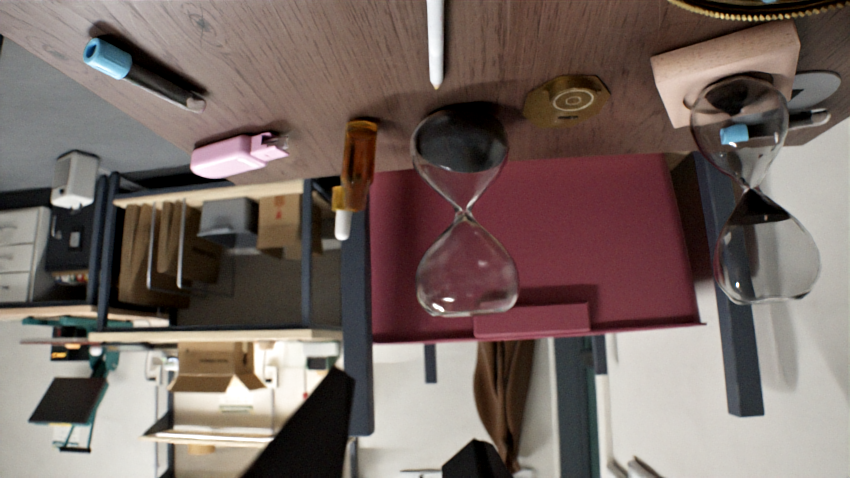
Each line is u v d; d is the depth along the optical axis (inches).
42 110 67.04
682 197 29.18
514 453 92.61
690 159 27.49
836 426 15.94
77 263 93.93
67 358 103.66
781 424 19.21
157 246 97.22
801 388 17.83
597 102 13.35
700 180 21.79
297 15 9.45
